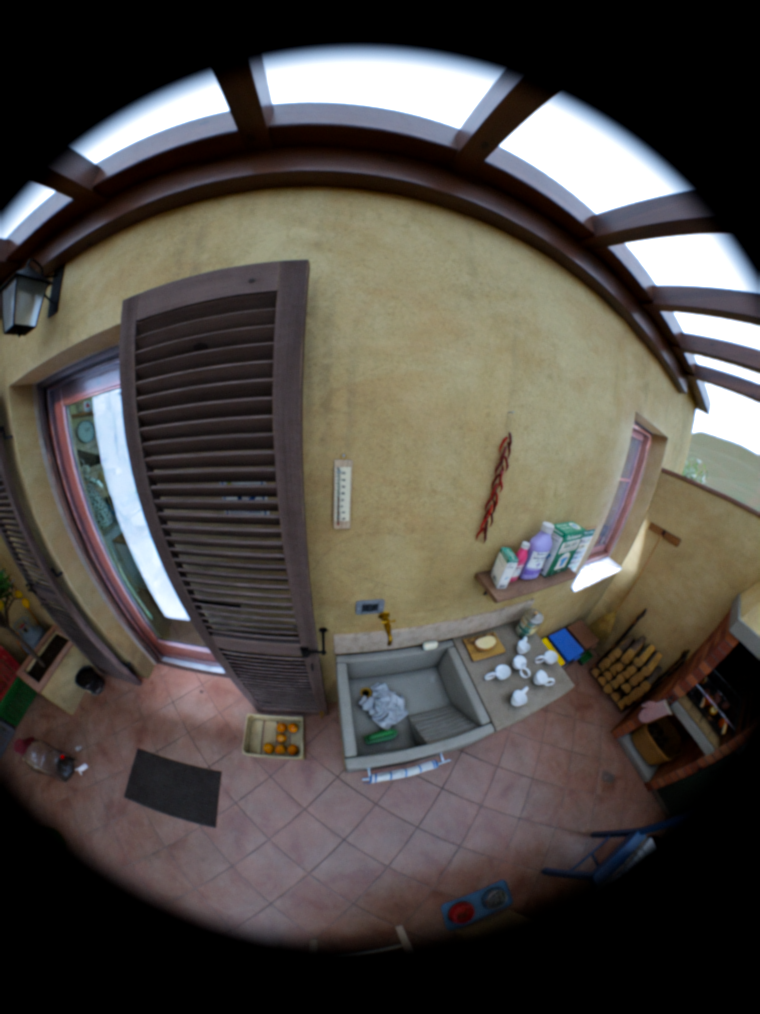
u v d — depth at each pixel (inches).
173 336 14.72
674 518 32.60
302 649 32.14
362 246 15.81
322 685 38.88
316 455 24.98
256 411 19.23
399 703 34.13
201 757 29.20
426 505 29.22
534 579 33.07
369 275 17.49
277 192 10.94
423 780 30.50
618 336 20.68
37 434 18.62
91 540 33.98
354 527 29.16
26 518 19.19
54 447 23.18
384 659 38.89
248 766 30.94
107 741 19.81
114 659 34.82
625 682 31.51
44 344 10.34
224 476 20.95
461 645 40.61
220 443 19.58
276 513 27.09
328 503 27.42
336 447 24.91
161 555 23.20
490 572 35.75
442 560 33.50
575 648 47.91
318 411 23.12
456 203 12.04
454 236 15.34
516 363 22.77
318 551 29.96
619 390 25.25
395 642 39.85
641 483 44.88
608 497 35.50
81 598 29.22
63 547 26.42
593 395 25.34
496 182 8.63
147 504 20.39
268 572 30.46
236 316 14.85
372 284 17.99
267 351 16.84
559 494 32.18
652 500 41.34
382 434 24.95
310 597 27.58
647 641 33.90
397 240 15.64
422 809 23.16
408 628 39.11
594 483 32.87
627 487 49.18
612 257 10.43
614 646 41.71
